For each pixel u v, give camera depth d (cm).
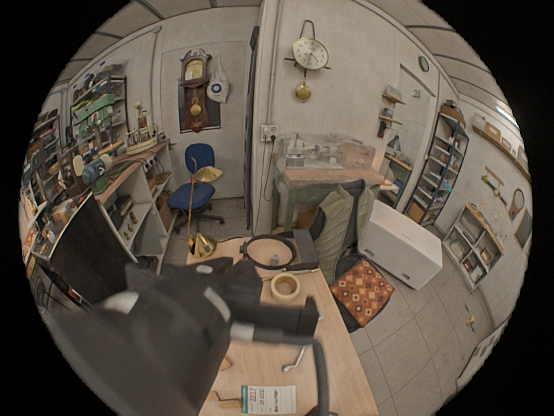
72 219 26.3
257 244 67.8
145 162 95.4
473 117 68.7
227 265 15.7
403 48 56.6
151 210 114.3
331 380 25.9
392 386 43.2
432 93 90.6
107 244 51.5
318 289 52.4
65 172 30.3
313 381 26.3
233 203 219.8
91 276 33.3
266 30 55.3
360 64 77.0
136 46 52.7
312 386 24.9
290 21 50.9
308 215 128.8
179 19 51.6
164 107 127.8
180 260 138.1
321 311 45.6
